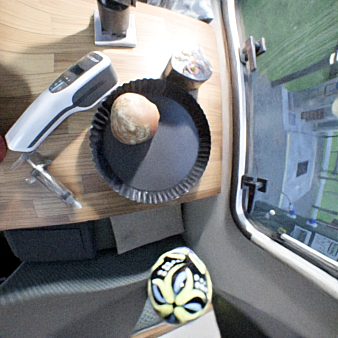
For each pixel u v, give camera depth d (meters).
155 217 0.514
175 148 0.284
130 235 0.484
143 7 0.204
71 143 0.214
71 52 0.183
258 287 0.230
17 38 0.149
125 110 0.181
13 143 0.134
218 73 0.293
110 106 0.215
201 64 0.216
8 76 0.154
